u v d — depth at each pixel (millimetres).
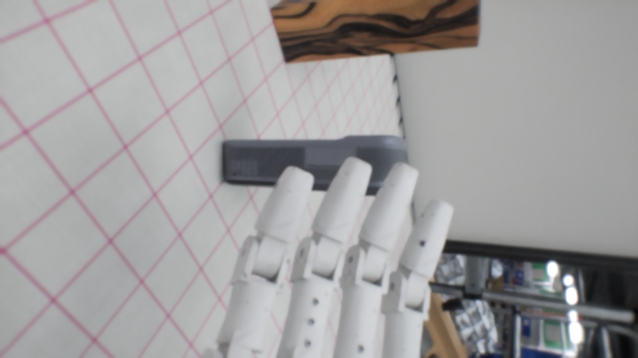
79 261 155
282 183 132
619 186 570
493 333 1668
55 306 147
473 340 1642
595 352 2230
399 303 150
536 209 641
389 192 151
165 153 191
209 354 115
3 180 130
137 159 177
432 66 551
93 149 158
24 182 136
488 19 491
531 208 643
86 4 153
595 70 487
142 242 181
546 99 528
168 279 197
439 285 991
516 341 2150
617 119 514
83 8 152
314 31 266
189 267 210
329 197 143
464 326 1630
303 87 316
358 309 141
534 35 485
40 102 139
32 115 137
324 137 357
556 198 616
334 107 375
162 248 192
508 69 520
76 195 152
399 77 578
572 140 551
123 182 171
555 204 624
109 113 163
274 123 279
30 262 139
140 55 176
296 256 146
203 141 215
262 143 214
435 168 657
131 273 177
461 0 225
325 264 141
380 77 503
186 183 205
